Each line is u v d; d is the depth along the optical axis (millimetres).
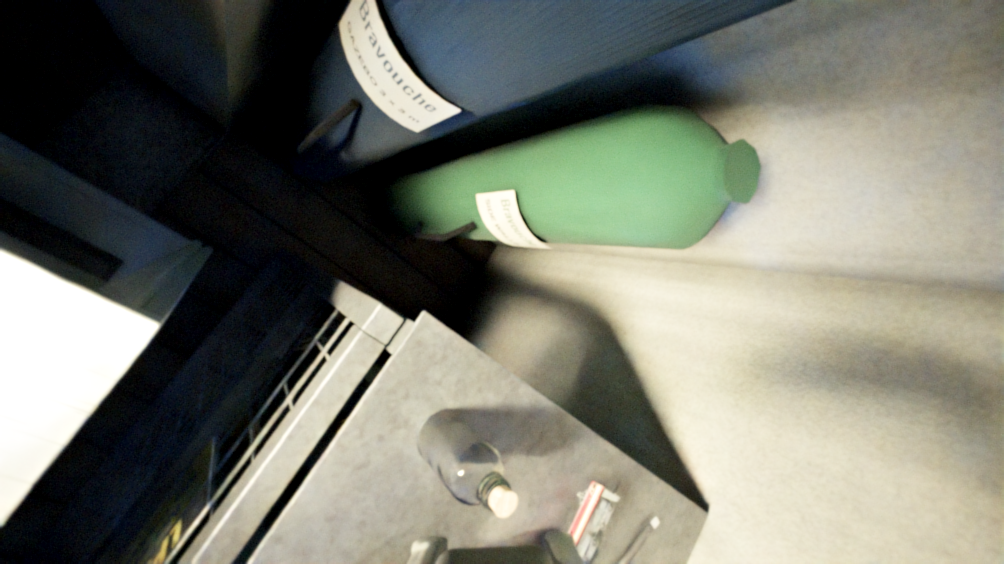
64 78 879
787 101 443
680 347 734
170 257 551
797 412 560
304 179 1118
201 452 480
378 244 1228
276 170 1084
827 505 486
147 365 985
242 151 1045
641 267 913
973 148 383
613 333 856
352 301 408
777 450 550
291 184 1104
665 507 499
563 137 557
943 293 530
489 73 330
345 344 351
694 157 426
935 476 442
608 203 467
